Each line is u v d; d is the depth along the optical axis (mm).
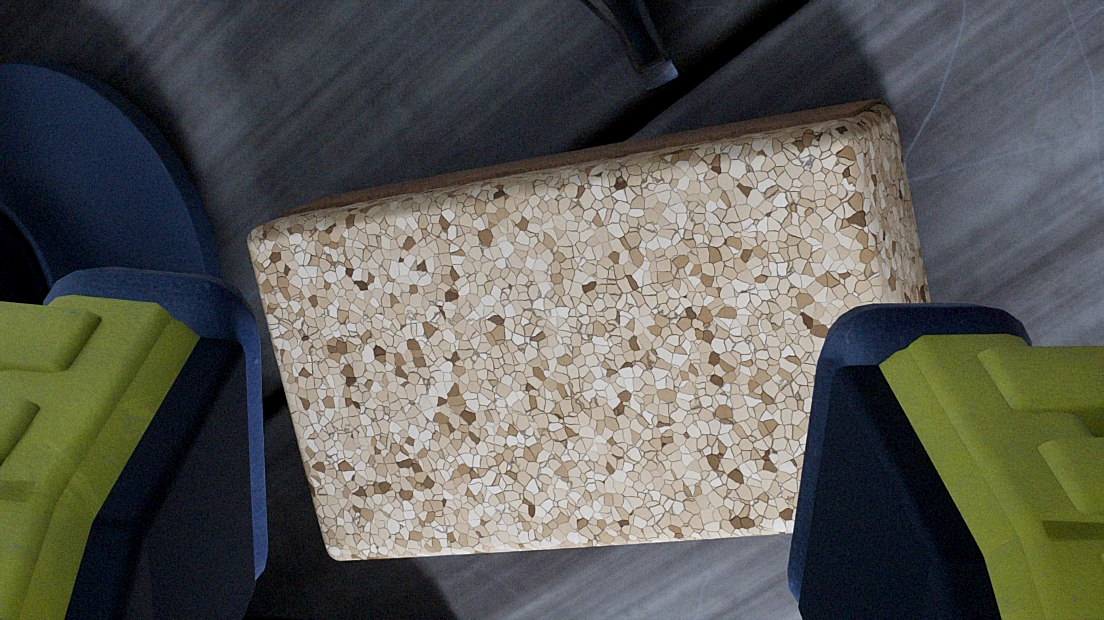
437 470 295
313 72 321
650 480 278
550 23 298
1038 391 99
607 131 301
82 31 342
